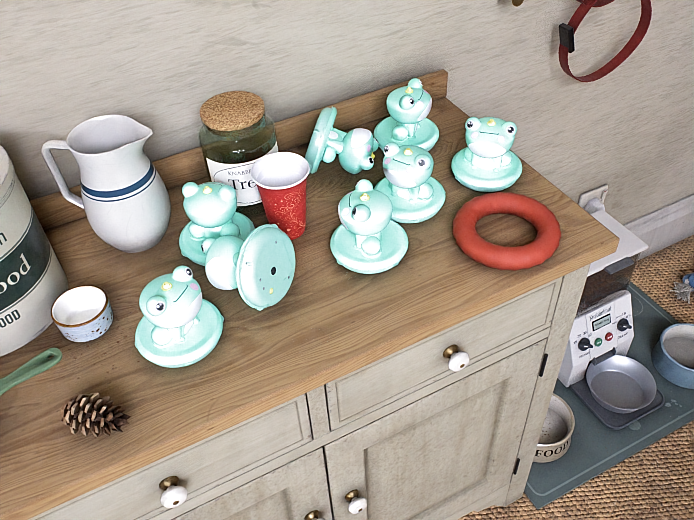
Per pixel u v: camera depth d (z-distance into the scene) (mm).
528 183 1032
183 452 807
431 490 1247
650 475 1530
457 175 1024
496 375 1067
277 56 1049
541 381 1165
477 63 1252
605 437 1598
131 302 895
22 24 852
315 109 1145
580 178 1641
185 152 1049
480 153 984
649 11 1269
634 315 1858
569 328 1088
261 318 864
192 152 1048
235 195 902
